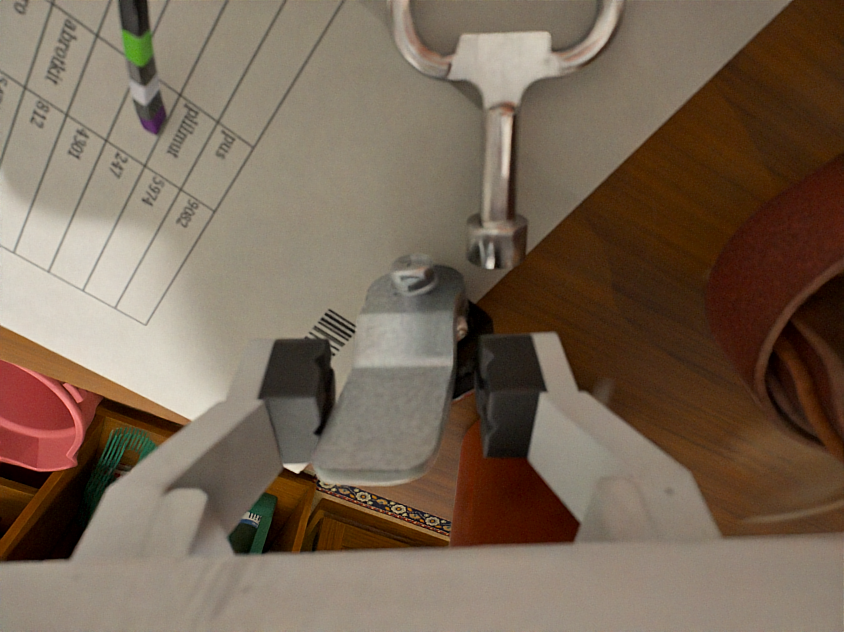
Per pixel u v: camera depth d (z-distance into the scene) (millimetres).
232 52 98
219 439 77
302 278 125
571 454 84
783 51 95
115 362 142
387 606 51
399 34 90
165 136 107
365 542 1573
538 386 87
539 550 57
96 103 104
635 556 56
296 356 93
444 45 96
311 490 1487
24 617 50
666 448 154
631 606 51
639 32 94
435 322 99
